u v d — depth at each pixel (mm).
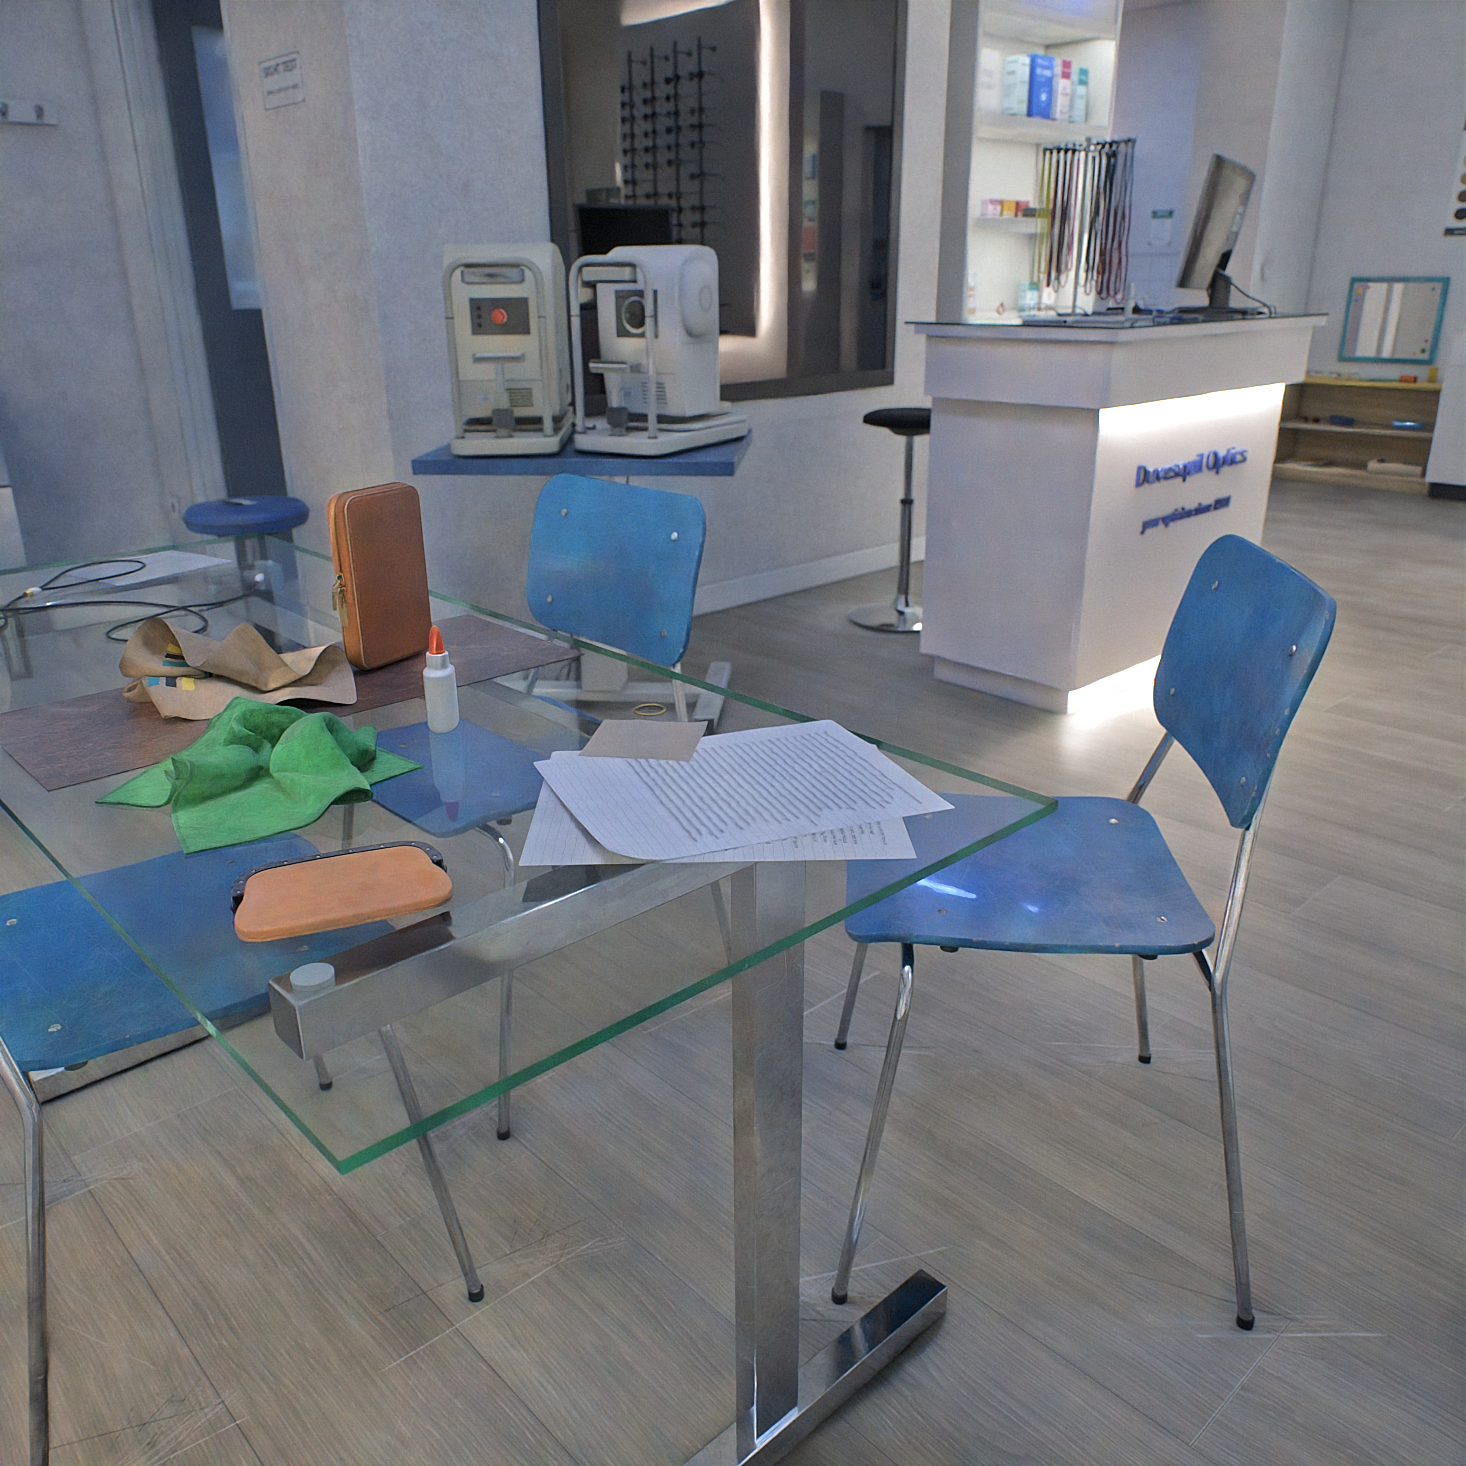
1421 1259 1479
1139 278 8338
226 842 887
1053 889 1437
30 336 4345
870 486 4768
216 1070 1856
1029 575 3238
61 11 4165
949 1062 1856
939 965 2116
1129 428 3081
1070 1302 1423
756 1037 1035
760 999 1026
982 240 5280
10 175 4184
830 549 4702
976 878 1465
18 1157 1676
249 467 4592
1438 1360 1343
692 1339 1379
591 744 1068
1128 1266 1473
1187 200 6558
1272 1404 1293
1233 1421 1274
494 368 2921
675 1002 703
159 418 4615
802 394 4368
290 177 3402
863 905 807
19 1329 1401
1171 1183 1606
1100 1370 1335
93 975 1278
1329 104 6507
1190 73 7771
